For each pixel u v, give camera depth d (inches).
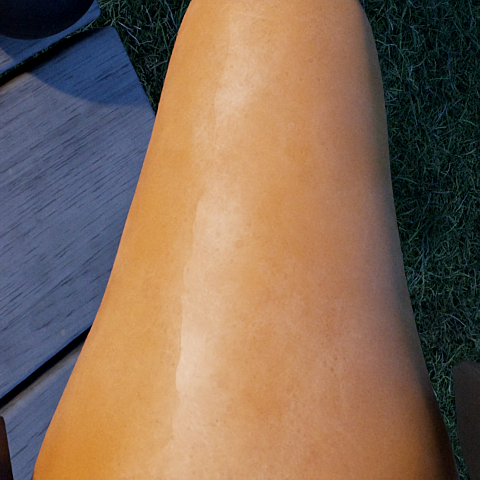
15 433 18.09
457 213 75.67
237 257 4.43
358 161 4.76
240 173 4.56
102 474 4.17
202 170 4.62
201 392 4.18
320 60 4.75
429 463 4.48
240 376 4.20
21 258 17.99
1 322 17.76
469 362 4.93
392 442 4.33
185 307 4.38
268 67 4.68
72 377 4.86
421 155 72.27
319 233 4.52
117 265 4.88
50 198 18.36
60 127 18.41
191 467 4.01
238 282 4.38
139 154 19.78
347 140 4.74
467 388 4.74
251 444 4.05
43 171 18.21
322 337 4.36
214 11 4.89
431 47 73.03
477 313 78.98
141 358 4.38
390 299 4.74
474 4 76.93
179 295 4.42
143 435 4.16
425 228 73.51
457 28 74.79
